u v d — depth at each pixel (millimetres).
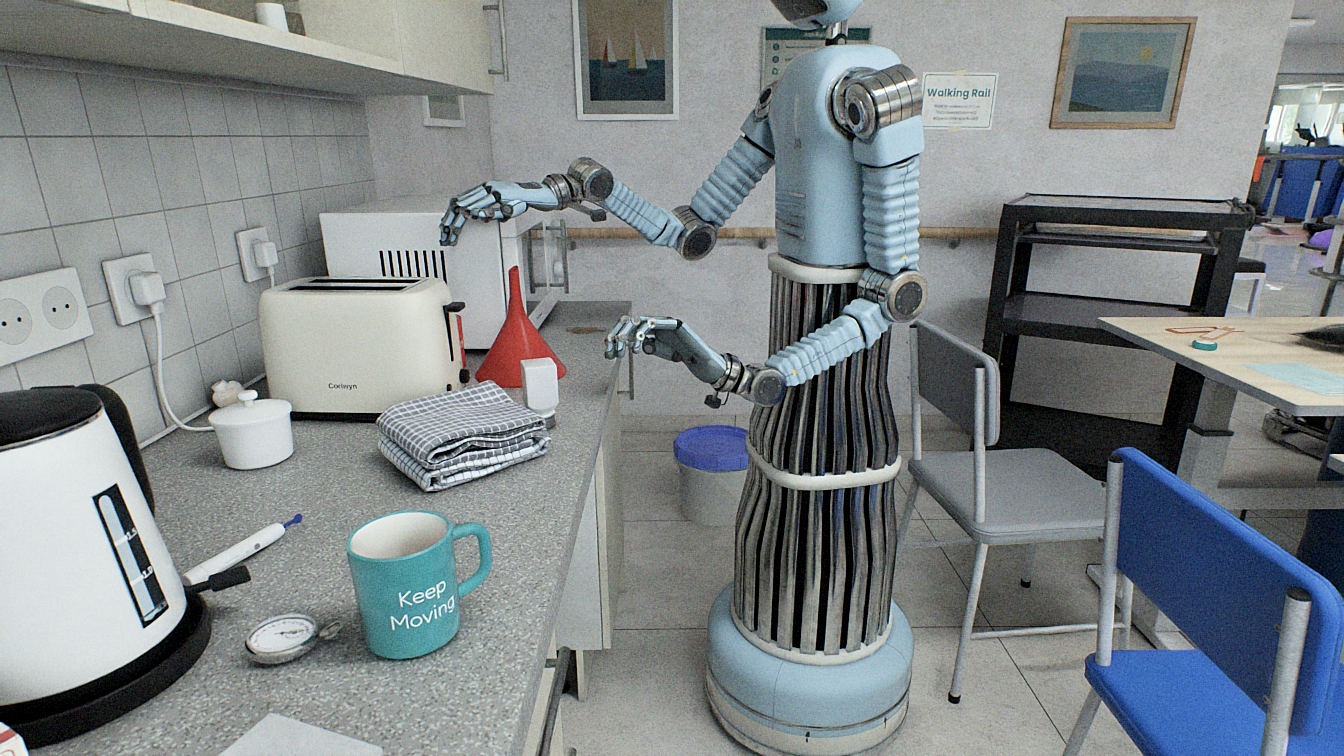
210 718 540
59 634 514
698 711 1727
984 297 3169
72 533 513
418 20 1195
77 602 519
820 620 1513
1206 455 1759
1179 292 3170
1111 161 2986
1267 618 826
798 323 1364
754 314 3185
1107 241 2282
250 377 1263
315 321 1047
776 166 1405
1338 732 1065
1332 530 2155
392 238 1353
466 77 1466
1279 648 791
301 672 586
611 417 1747
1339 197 11029
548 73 2857
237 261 1227
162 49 791
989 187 3016
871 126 1119
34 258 840
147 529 573
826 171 1244
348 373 1069
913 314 1271
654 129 2929
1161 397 3331
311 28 1094
